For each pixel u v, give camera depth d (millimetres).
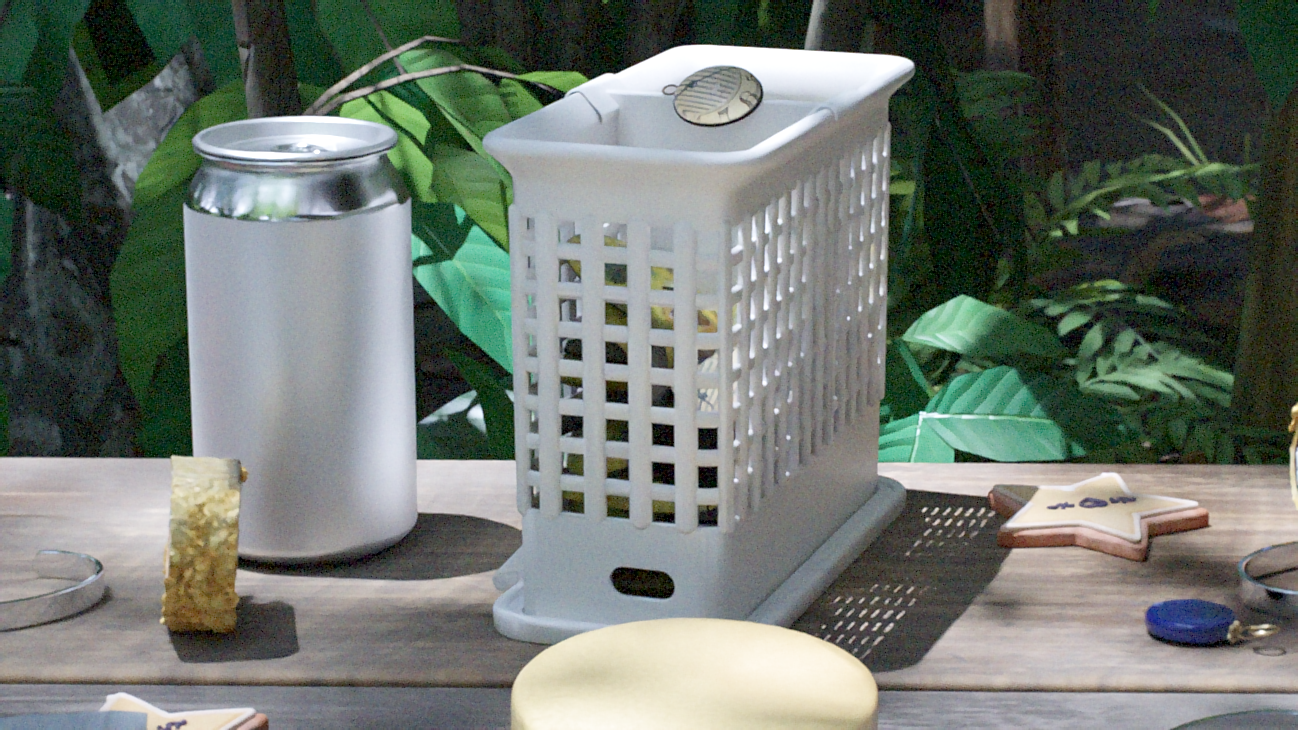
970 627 916
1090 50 6896
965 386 1472
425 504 1030
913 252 2946
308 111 1561
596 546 897
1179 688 875
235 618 893
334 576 962
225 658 894
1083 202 3046
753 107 929
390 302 956
